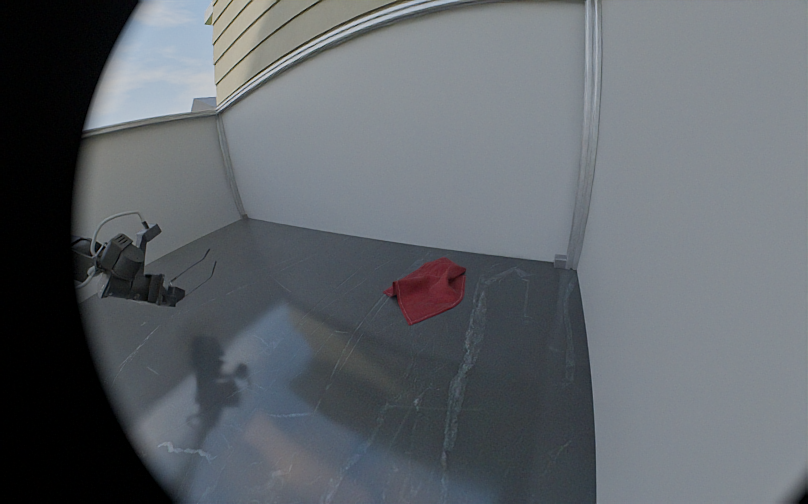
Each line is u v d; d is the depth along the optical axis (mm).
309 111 575
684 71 117
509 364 315
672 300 136
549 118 446
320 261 574
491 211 569
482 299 457
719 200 96
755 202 69
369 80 496
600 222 373
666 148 158
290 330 336
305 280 486
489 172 530
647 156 197
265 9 539
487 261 592
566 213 523
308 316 377
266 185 784
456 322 398
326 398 235
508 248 601
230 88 774
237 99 622
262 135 674
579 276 503
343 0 501
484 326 389
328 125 580
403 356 323
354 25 410
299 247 648
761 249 64
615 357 218
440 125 509
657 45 147
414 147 548
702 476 53
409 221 645
